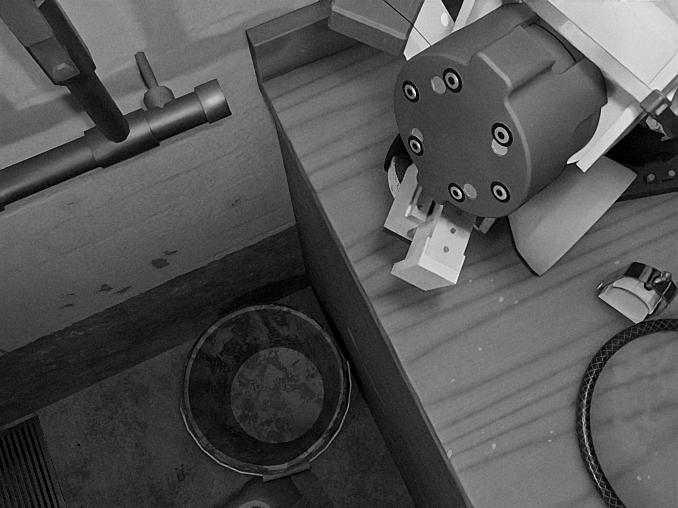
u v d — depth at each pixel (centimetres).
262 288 132.6
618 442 51.1
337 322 112.9
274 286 135.3
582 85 19.0
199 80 60.0
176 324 128.3
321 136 59.6
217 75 60.6
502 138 18.7
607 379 52.6
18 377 114.1
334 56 62.3
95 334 111.8
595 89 19.3
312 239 90.7
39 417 139.4
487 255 56.0
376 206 57.5
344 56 62.3
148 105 50.9
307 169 58.6
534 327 54.0
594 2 18.2
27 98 52.0
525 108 18.1
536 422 51.6
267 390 140.3
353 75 61.6
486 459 50.8
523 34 18.2
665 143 52.5
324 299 118.8
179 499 134.1
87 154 49.1
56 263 80.7
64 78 37.3
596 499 49.8
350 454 136.6
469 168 21.0
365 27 26.3
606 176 45.6
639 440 51.1
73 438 138.0
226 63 59.5
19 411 134.3
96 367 130.4
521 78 17.5
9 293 82.4
